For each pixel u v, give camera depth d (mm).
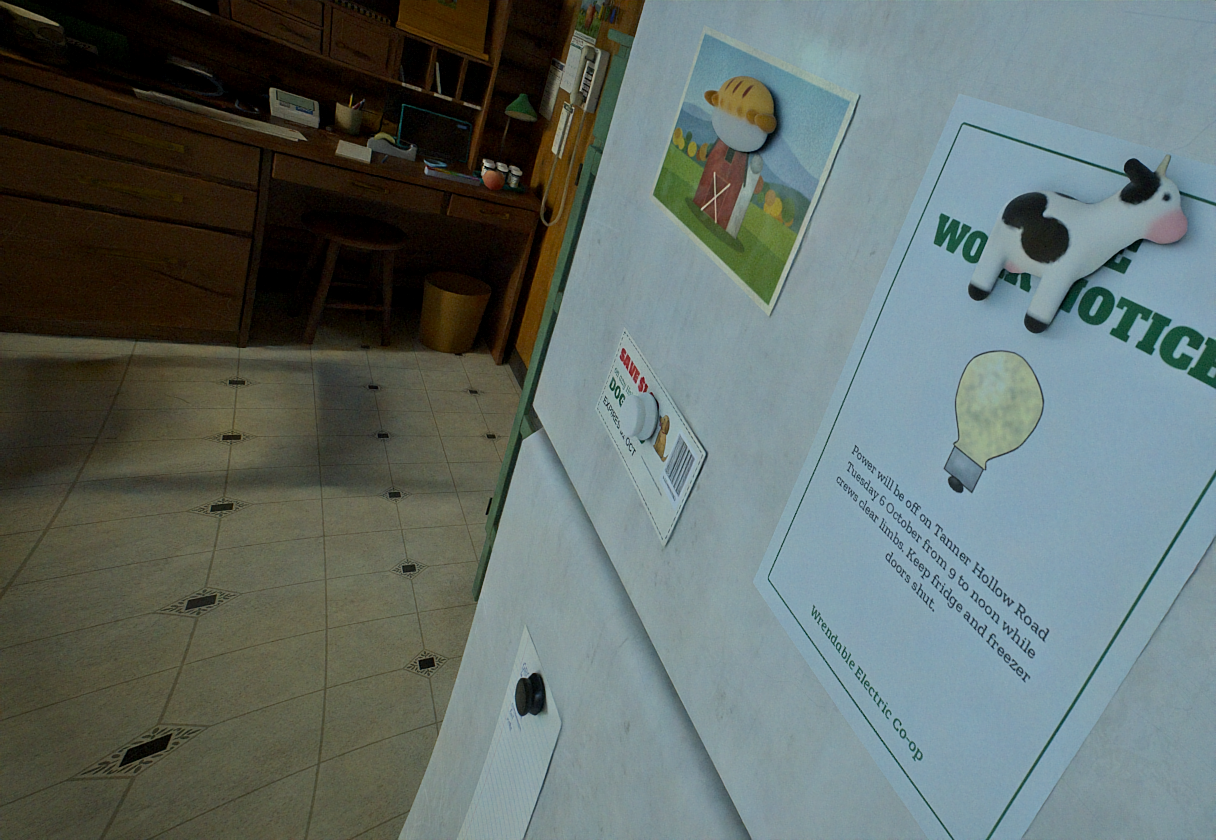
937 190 236
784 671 273
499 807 484
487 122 3015
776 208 306
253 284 2366
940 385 226
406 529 1939
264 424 2122
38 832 1287
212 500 1825
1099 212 184
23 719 1400
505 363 3034
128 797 1315
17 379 2080
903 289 242
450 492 2147
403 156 2616
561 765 419
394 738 1433
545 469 495
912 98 249
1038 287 194
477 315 2930
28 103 2039
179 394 2143
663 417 365
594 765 386
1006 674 199
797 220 293
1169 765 165
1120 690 175
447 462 2272
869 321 254
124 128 2095
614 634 386
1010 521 202
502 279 3035
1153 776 167
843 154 275
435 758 607
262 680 1471
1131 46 189
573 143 2708
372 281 2831
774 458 291
